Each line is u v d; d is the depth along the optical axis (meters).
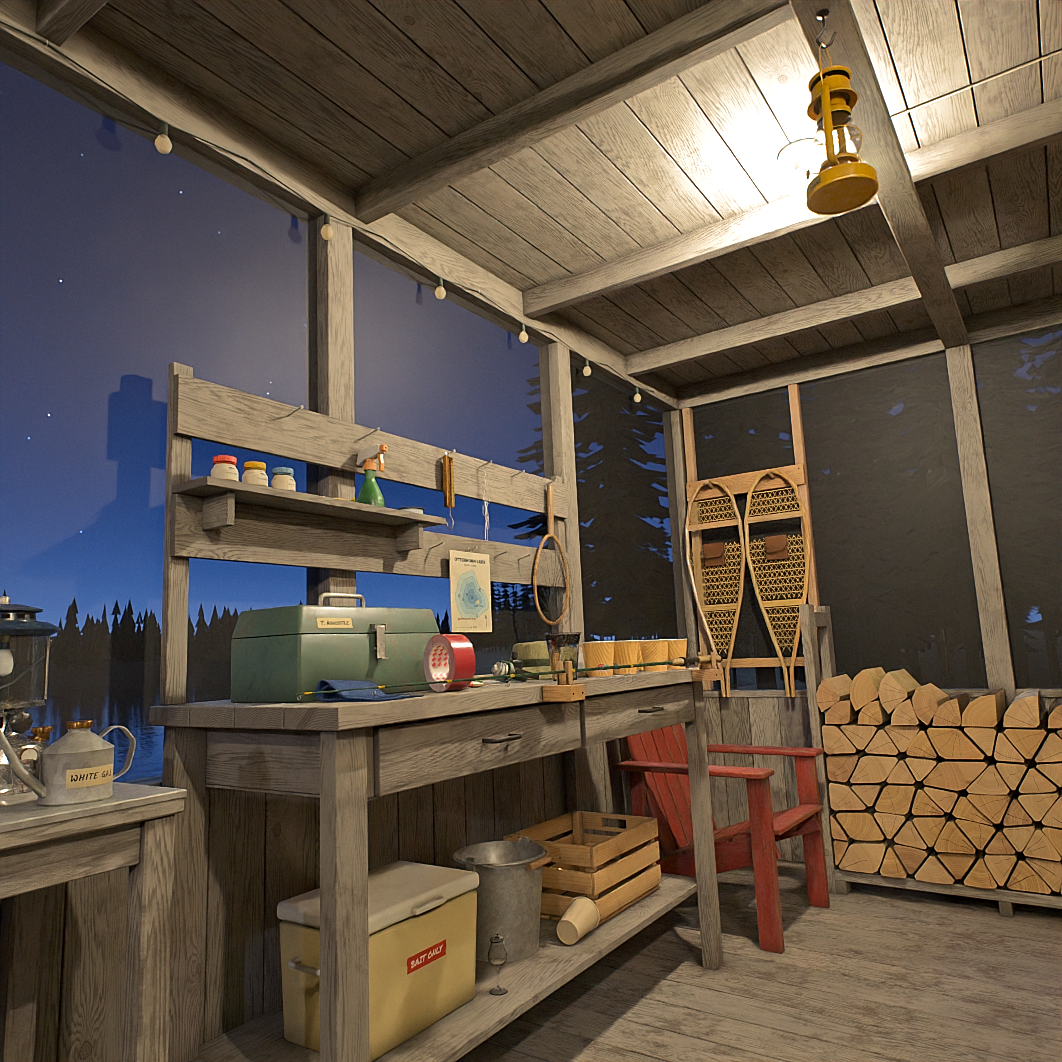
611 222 2.463
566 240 2.559
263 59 1.745
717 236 2.483
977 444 3.252
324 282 2.112
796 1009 2.106
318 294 2.121
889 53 1.811
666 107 1.952
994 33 1.767
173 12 1.613
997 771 2.785
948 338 3.235
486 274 2.732
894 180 2.100
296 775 1.430
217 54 1.726
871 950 2.481
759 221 2.408
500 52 1.751
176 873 1.509
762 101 1.947
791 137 2.090
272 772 1.468
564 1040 1.990
